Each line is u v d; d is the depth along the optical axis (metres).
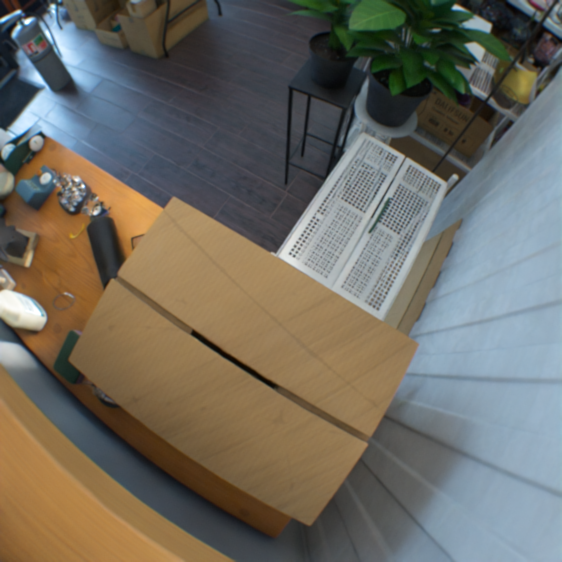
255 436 0.334
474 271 0.650
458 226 0.939
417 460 0.448
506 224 0.592
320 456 0.329
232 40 1.966
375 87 0.809
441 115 1.098
